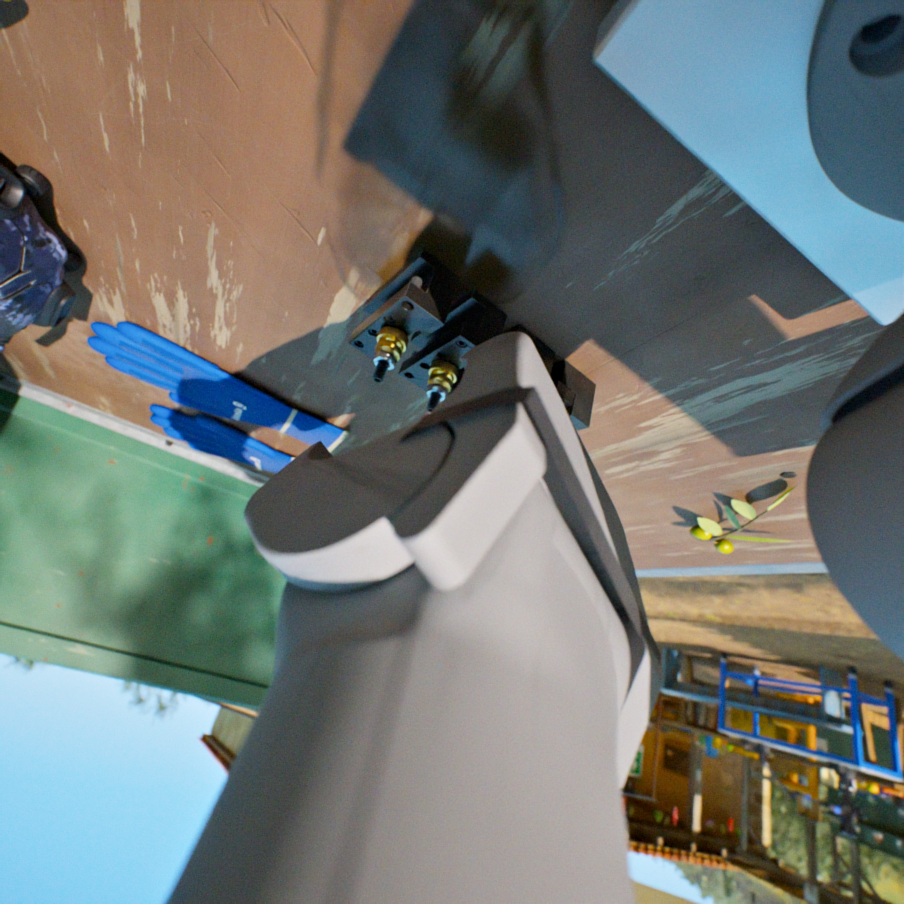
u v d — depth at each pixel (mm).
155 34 172
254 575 690
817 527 95
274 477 151
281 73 172
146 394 517
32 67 197
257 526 114
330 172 203
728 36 116
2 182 230
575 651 80
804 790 5216
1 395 607
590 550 117
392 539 84
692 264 196
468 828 52
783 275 190
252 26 161
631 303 223
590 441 350
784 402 256
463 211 203
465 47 149
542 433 93
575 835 57
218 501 693
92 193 255
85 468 631
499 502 81
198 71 180
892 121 107
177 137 209
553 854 54
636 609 116
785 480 327
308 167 204
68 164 241
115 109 204
